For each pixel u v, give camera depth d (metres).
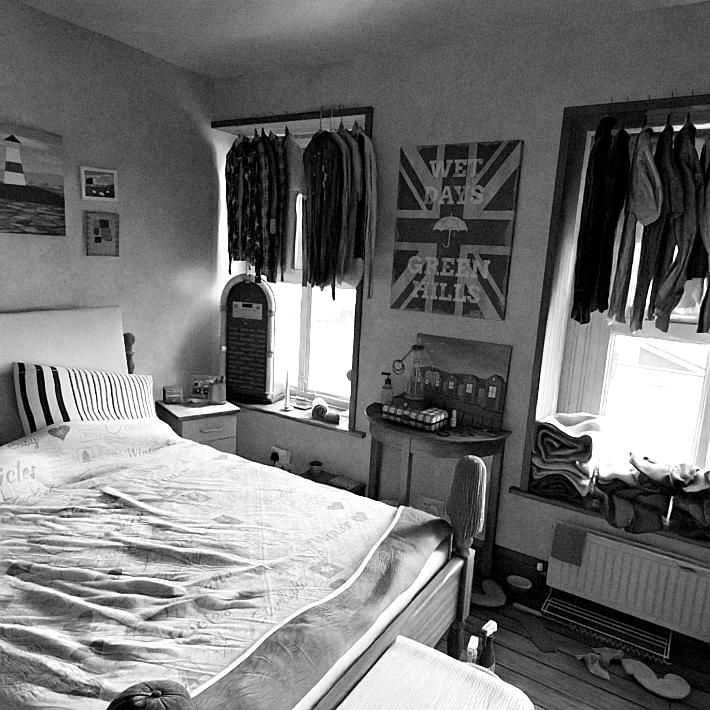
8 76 2.506
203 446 2.781
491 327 2.702
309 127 3.287
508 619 2.487
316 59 2.988
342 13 2.439
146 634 1.455
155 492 2.259
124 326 3.159
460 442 2.527
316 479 3.202
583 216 2.208
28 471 2.163
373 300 3.033
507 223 2.567
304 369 3.730
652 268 2.136
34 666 1.318
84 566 1.736
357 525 2.085
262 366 3.633
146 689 0.922
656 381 2.737
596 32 2.321
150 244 3.226
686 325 2.623
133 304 3.188
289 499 2.249
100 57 2.837
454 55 2.640
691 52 2.163
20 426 2.502
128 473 2.421
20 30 2.522
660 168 2.120
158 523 1.989
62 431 2.336
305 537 1.972
